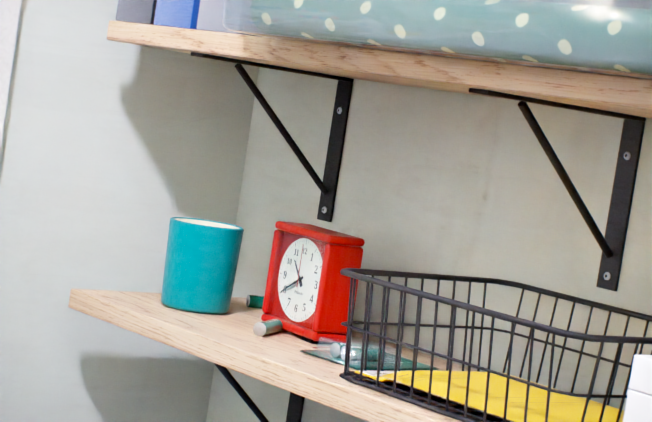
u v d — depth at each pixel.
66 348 1.900
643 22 1.172
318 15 1.452
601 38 1.197
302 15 1.470
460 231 1.720
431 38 1.344
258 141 2.001
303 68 1.715
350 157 1.866
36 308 1.867
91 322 1.916
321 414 1.872
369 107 1.847
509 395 1.442
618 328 1.548
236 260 1.805
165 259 1.808
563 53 1.232
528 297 1.639
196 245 1.774
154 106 1.925
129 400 1.966
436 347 1.735
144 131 1.921
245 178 2.016
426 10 1.345
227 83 1.985
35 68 1.820
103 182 1.897
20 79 1.811
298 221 1.930
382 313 1.452
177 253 1.784
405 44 1.379
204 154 1.979
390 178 1.811
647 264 1.527
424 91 1.779
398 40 1.381
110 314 1.765
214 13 1.657
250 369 1.569
